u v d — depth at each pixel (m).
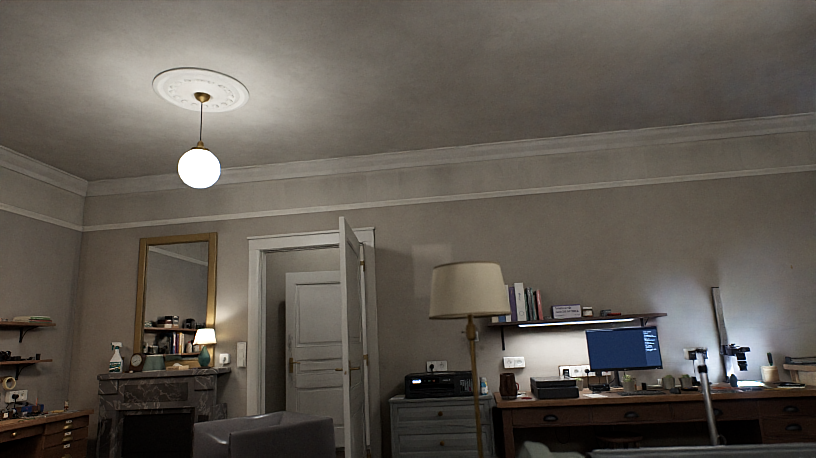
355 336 4.015
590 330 4.052
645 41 3.141
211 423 3.491
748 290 4.213
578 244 4.458
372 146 4.568
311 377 6.019
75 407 4.715
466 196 4.653
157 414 4.400
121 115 3.732
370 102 3.738
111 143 4.207
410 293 4.551
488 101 3.823
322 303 6.218
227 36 2.868
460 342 4.411
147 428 4.386
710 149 4.486
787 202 4.317
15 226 4.328
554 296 4.393
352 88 3.521
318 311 6.194
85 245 5.042
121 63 3.075
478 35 2.986
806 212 4.282
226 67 3.179
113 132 4.004
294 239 4.769
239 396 4.550
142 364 4.599
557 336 4.323
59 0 2.511
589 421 3.509
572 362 4.266
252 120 3.926
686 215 4.396
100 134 4.028
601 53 3.249
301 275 6.268
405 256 4.625
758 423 3.390
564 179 4.591
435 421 3.845
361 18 2.774
